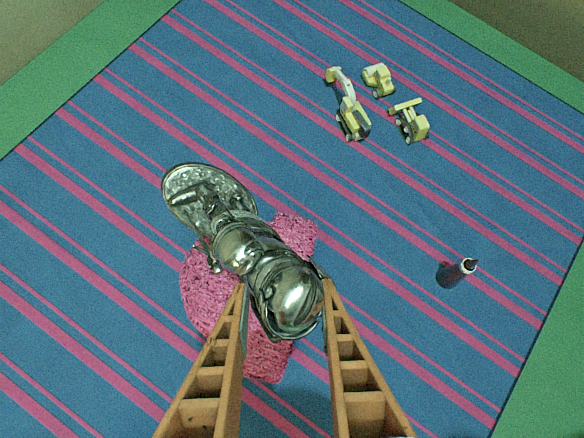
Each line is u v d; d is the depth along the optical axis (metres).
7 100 0.733
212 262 0.228
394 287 0.695
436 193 0.759
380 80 0.789
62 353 0.614
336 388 0.151
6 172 0.691
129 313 0.641
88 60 0.775
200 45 0.809
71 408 0.593
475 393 0.654
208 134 0.750
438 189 0.761
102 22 0.804
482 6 1.214
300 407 0.623
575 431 0.652
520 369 0.673
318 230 0.714
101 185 0.701
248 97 0.783
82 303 0.639
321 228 0.715
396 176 0.761
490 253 0.732
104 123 0.737
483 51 0.876
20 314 0.625
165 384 0.615
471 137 0.804
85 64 0.771
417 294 0.695
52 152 0.710
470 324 0.688
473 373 0.664
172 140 0.740
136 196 0.701
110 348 0.622
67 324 0.627
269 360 0.584
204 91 0.777
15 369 0.601
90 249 0.665
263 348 0.587
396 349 0.664
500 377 0.666
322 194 0.735
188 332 0.641
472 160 0.788
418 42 0.865
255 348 0.585
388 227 0.728
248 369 0.589
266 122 0.770
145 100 0.759
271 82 0.798
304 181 0.740
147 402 0.605
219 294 0.608
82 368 0.610
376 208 0.737
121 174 0.710
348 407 0.148
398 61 0.844
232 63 0.803
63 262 0.655
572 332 0.702
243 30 0.830
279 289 0.176
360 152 0.770
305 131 0.772
